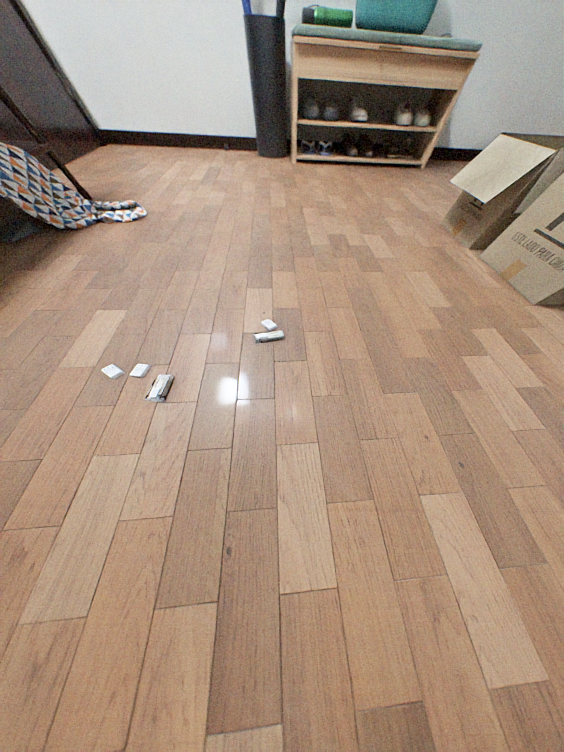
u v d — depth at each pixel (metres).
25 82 0.884
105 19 0.936
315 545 0.250
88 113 1.166
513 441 0.334
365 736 0.179
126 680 0.190
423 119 1.126
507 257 0.598
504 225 0.637
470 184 0.626
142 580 0.227
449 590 0.233
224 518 0.261
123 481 0.278
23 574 0.225
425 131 1.151
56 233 0.644
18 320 0.433
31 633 0.203
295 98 1.010
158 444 0.307
